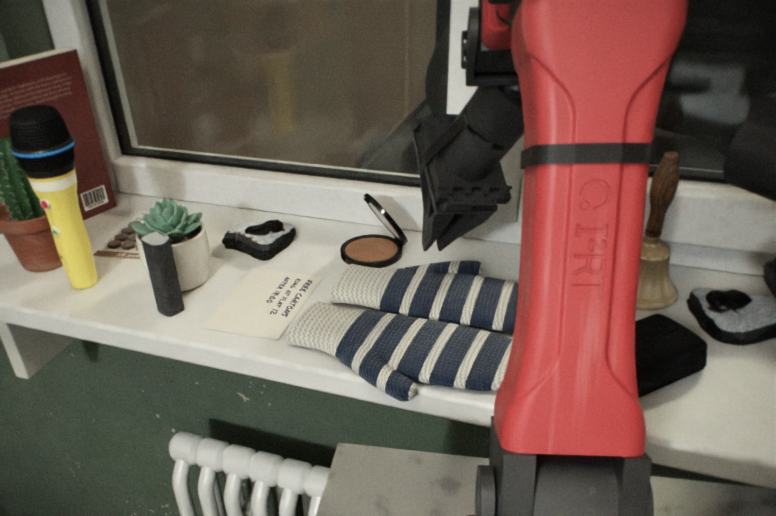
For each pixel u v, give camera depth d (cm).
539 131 30.1
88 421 135.3
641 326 69.2
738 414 63.3
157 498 141.9
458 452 103.9
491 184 68.0
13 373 135.5
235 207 104.3
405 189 94.1
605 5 28.2
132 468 139.0
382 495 52.3
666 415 63.6
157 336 77.8
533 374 32.0
